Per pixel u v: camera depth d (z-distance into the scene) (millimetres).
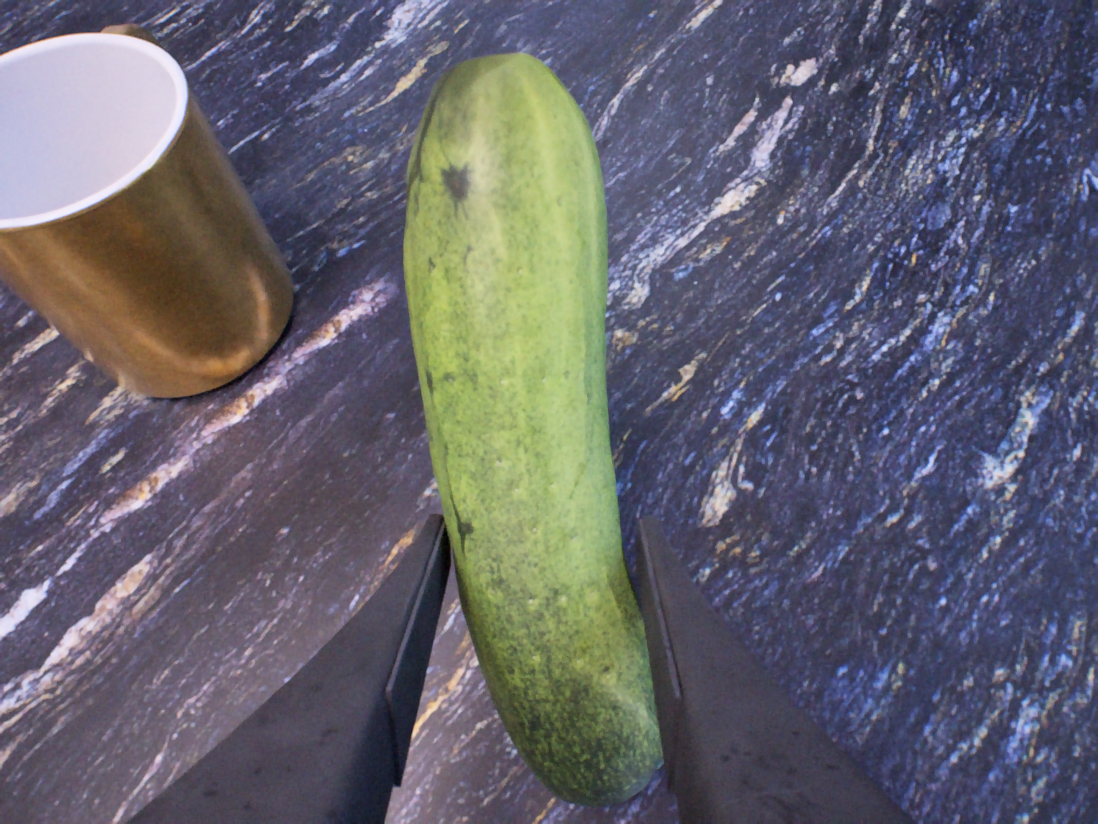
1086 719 207
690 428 258
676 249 297
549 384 150
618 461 253
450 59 361
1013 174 307
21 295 224
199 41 379
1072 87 330
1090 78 332
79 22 392
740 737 106
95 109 249
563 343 151
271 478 257
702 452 253
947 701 212
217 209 229
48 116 244
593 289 156
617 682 157
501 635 155
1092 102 325
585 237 152
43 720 222
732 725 108
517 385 148
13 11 400
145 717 221
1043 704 210
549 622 152
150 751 216
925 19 357
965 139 318
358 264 301
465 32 371
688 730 110
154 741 217
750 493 245
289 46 373
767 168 315
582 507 157
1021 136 317
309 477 256
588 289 154
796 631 223
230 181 237
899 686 214
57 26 391
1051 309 274
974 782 201
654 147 325
